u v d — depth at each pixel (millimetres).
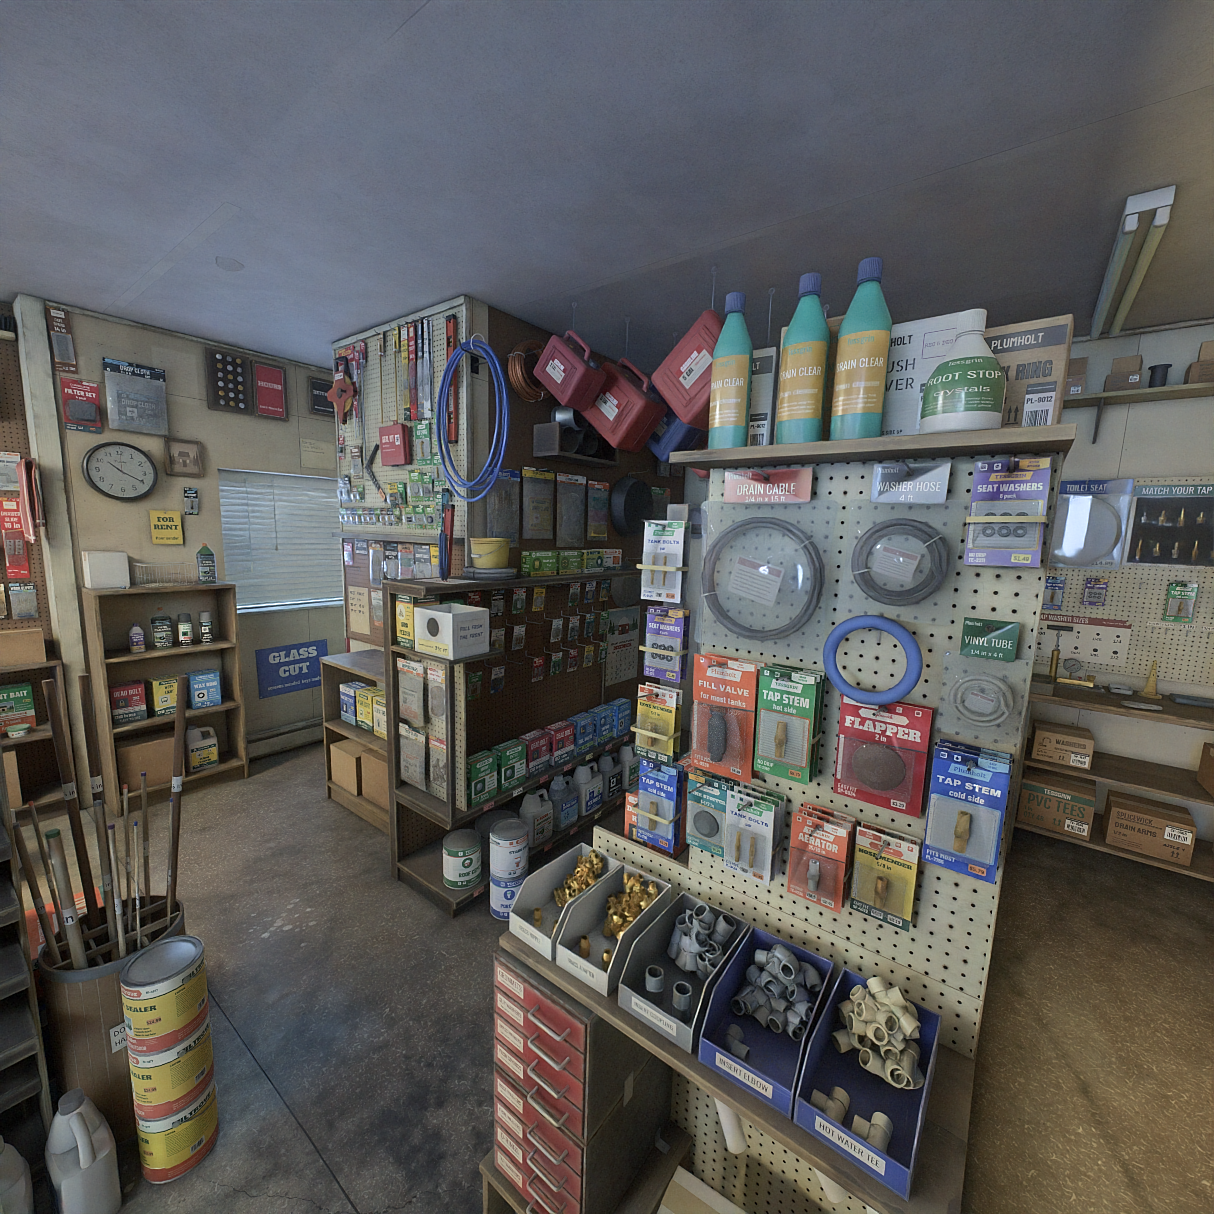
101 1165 1309
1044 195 1763
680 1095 1294
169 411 3315
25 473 2805
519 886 2388
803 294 883
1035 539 753
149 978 1349
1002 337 811
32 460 2818
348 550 3548
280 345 3494
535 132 1546
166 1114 1388
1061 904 2597
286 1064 1729
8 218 2076
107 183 1840
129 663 3298
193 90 1429
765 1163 1170
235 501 3780
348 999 1970
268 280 2550
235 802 3317
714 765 1098
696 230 2025
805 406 892
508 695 3097
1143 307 2575
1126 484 2888
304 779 3637
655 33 1227
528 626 3163
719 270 2329
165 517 3341
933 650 884
